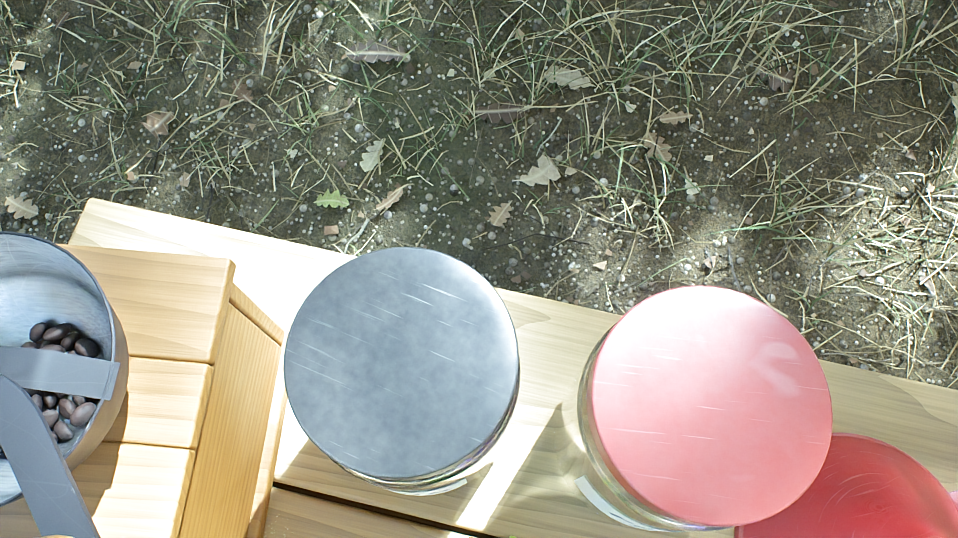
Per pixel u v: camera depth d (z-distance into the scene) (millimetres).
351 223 978
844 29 908
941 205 924
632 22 921
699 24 921
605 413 252
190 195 994
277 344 375
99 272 289
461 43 957
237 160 996
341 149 986
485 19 949
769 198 941
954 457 375
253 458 351
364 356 259
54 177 1008
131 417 270
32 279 269
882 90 916
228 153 975
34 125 1018
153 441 267
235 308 312
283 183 989
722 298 266
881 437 378
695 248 949
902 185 927
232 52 958
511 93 960
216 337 283
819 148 931
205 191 994
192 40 995
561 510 366
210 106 999
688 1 917
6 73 1022
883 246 932
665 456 248
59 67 1015
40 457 199
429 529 364
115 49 1003
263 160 994
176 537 262
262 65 990
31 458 199
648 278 940
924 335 912
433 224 972
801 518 335
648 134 947
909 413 382
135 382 274
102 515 259
